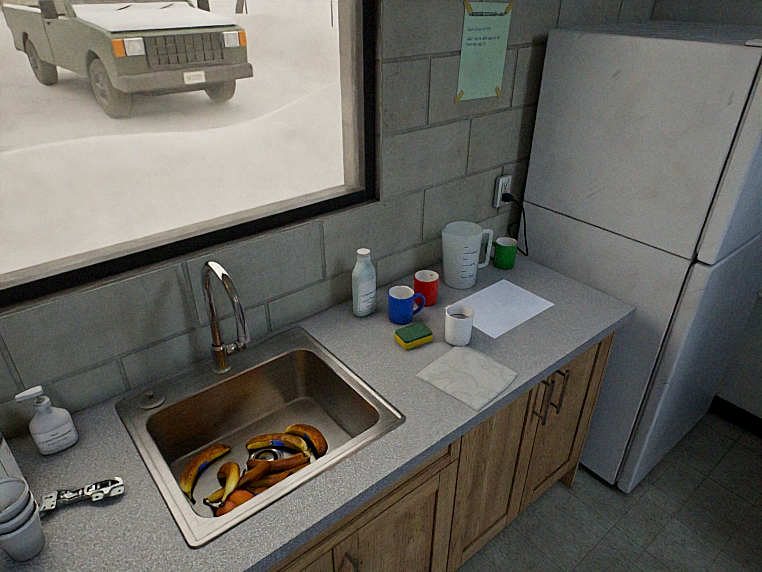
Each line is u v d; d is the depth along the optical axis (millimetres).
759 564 1894
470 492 1537
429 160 1705
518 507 1859
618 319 1631
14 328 1114
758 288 2103
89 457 1156
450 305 1538
